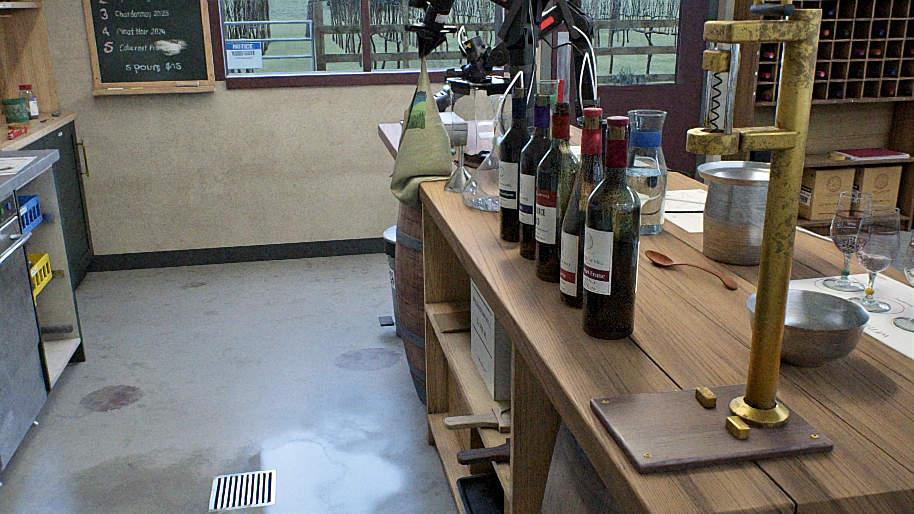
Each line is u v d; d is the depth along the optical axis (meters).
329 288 4.330
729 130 0.789
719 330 1.185
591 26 2.339
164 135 4.493
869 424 0.921
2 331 2.580
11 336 2.654
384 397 3.136
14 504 2.494
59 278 3.308
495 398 1.992
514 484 1.588
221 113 4.514
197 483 2.591
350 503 2.478
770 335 0.879
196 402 3.115
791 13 0.760
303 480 2.600
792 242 0.851
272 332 3.765
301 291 4.291
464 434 2.455
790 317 1.146
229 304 4.120
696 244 1.596
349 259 4.811
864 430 0.909
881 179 5.134
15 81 4.241
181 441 2.840
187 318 3.944
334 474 2.630
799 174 0.828
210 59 4.398
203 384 3.261
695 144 0.803
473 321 2.178
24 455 2.764
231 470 2.660
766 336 0.881
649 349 1.124
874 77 4.913
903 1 4.795
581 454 1.132
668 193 2.002
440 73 4.649
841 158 5.040
